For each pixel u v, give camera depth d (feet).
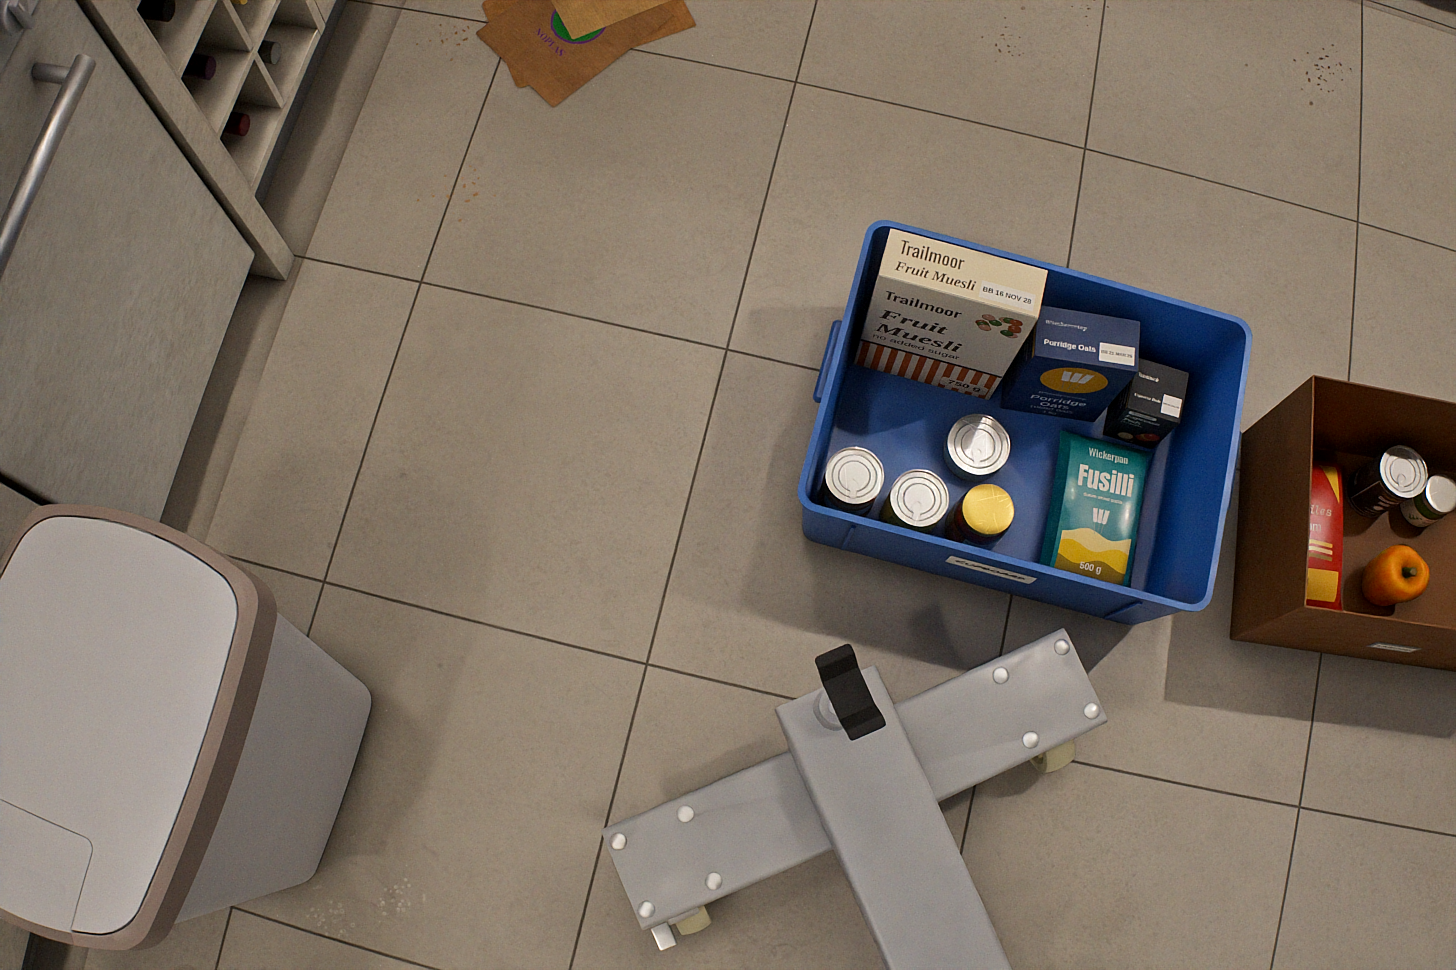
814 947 5.161
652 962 5.137
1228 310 5.978
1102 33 6.408
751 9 6.412
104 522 3.637
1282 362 5.907
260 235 5.565
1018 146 6.207
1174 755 5.390
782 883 5.234
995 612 5.562
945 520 5.662
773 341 5.902
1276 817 5.312
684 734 5.404
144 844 3.382
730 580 5.591
